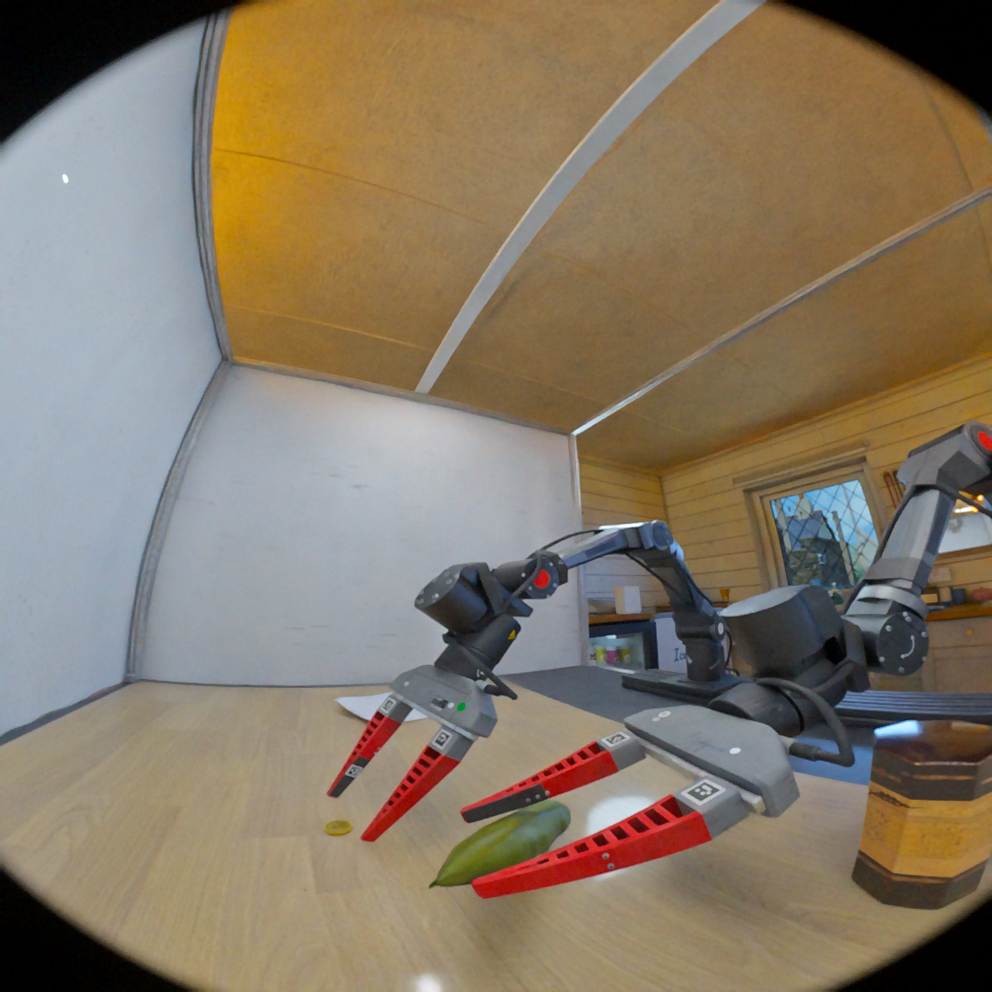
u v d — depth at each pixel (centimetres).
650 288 115.6
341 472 86.8
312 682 67.8
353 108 48.3
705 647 61.0
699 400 196.5
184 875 10.8
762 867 13.9
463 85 45.4
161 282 39.8
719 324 132.6
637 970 7.2
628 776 31.3
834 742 30.9
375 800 26.0
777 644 19.6
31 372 22.4
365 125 53.7
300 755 33.8
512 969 7.9
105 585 44.8
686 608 61.9
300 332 131.3
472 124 56.6
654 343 147.8
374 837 18.9
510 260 57.5
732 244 91.9
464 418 110.0
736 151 58.7
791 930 7.6
